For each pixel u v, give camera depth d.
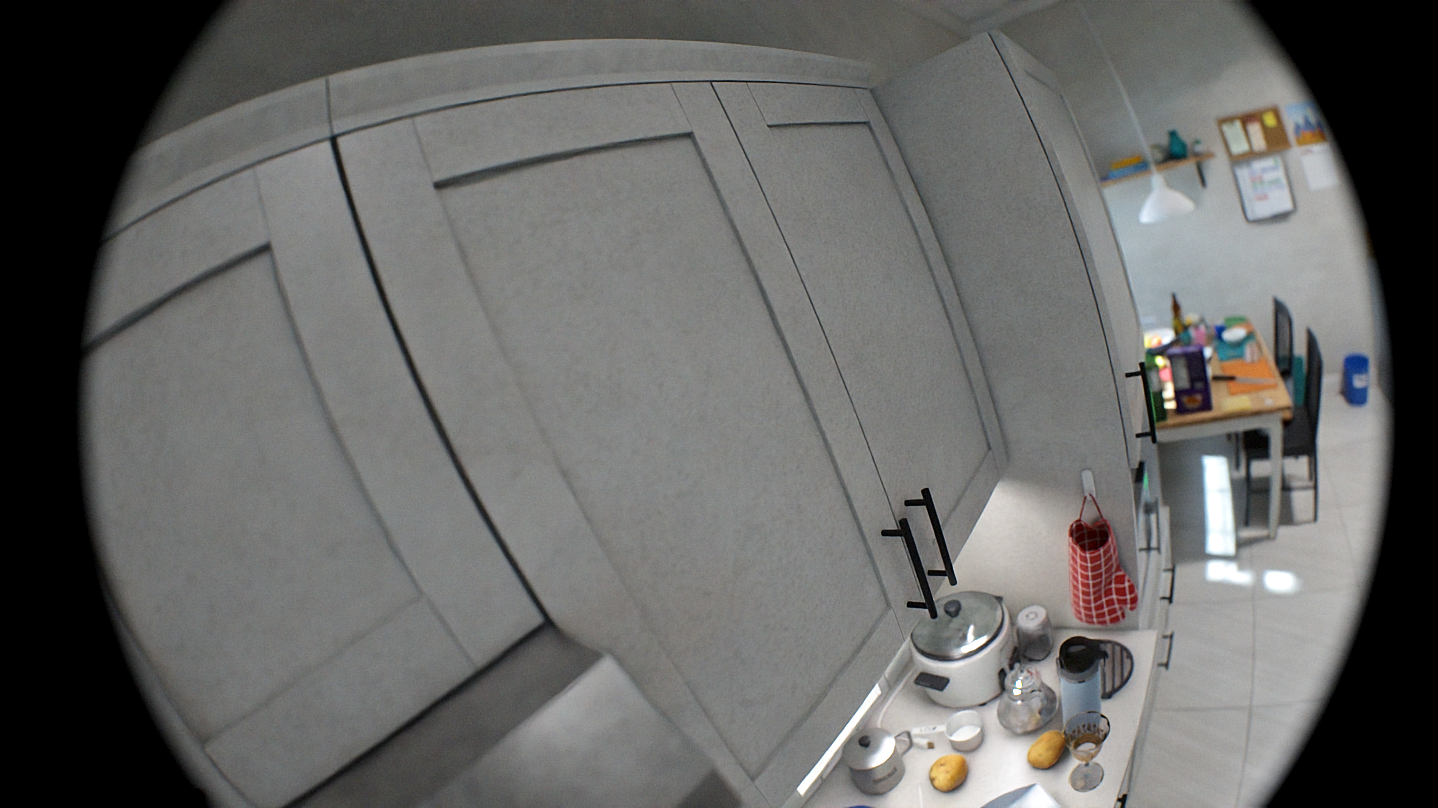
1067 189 0.757
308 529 0.291
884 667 0.680
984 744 0.929
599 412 0.464
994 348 0.982
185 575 0.217
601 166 0.494
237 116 0.235
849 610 0.654
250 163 0.262
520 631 0.379
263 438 0.276
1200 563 1.892
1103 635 1.016
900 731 0.980
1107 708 0.831
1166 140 2.346
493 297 0.410
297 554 0.282
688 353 0.538
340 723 0.269
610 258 0.490
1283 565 1.495
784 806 0.944
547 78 0.446
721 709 0.503
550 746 0.272
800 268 0.662
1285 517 1.693
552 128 0.451
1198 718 1.248
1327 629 1.056
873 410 0.725
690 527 0.512
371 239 0.336
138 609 0.181
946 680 1.010
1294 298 2.090
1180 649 1.579
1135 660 0.893
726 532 0.540
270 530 0.271
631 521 0.470
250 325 0.273
